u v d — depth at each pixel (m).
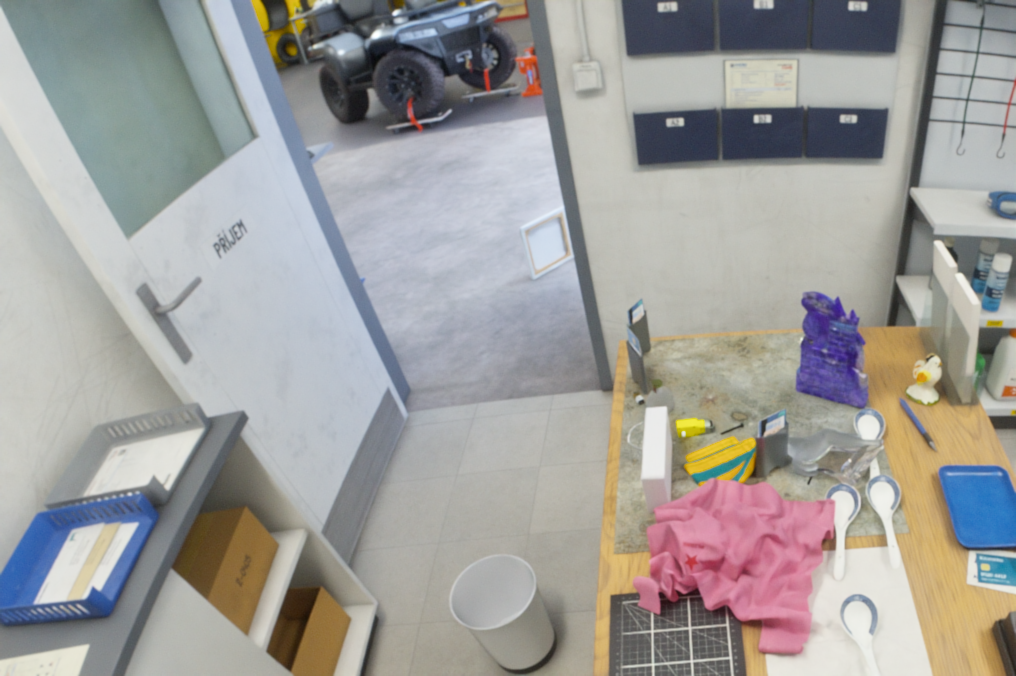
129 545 0.969
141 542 0.964
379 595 1.961
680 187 1.895
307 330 1.744
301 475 1.753
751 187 1.921
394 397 2.344
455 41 4.564
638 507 0.970
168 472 1.082
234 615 1.266
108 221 0.944
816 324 1.008
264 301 1.520
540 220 2.923
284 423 1.659
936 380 1.083
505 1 8.759
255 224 1.433
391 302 3.035
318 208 1.785
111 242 0.963
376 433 2.210
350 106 5.204
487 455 2.334
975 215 1.801
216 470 1.111
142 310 1.083
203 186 1.208
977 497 0.990
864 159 1.861
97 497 0.975
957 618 0.867
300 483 1.749
